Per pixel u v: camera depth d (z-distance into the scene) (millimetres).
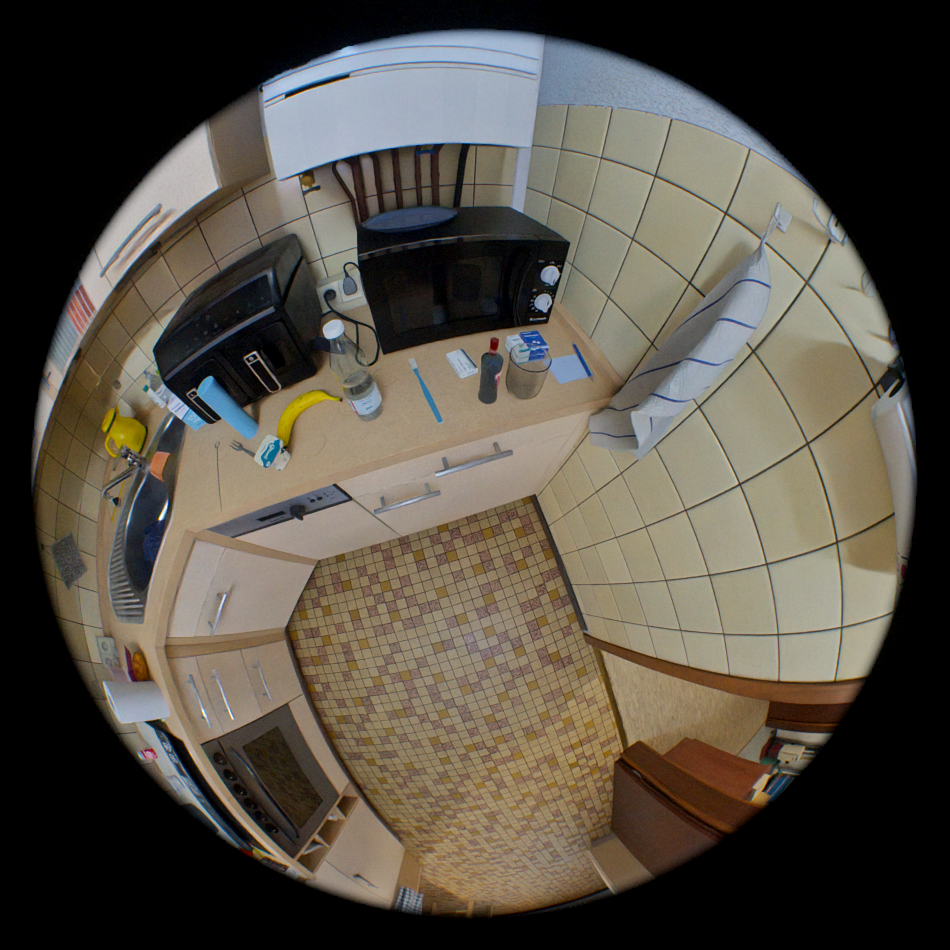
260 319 358
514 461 801
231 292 294
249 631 724
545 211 493
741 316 172
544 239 406
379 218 435
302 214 386
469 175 438
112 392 316
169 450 544
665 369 366
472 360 567
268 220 345
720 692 893
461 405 539
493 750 885
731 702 828
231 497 440
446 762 843
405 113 126
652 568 595
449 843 495
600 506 796
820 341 96
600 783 727
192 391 347
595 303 522
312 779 475
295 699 776
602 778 745
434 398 544
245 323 343
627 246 350
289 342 441
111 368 256
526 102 123
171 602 344
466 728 942
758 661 229
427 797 714
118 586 267
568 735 913
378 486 639
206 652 461
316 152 144
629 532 677
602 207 337
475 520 1364
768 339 184
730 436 312
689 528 450
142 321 277
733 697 844
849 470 90
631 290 404
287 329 415
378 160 313
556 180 383
